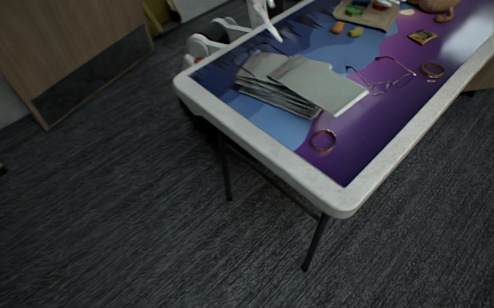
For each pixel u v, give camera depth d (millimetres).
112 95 1966
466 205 1438
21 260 1352
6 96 1760
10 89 1754
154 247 1371
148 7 2242
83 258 1351
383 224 1399
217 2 2607
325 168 697
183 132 1764
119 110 1884
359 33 974
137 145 1718
